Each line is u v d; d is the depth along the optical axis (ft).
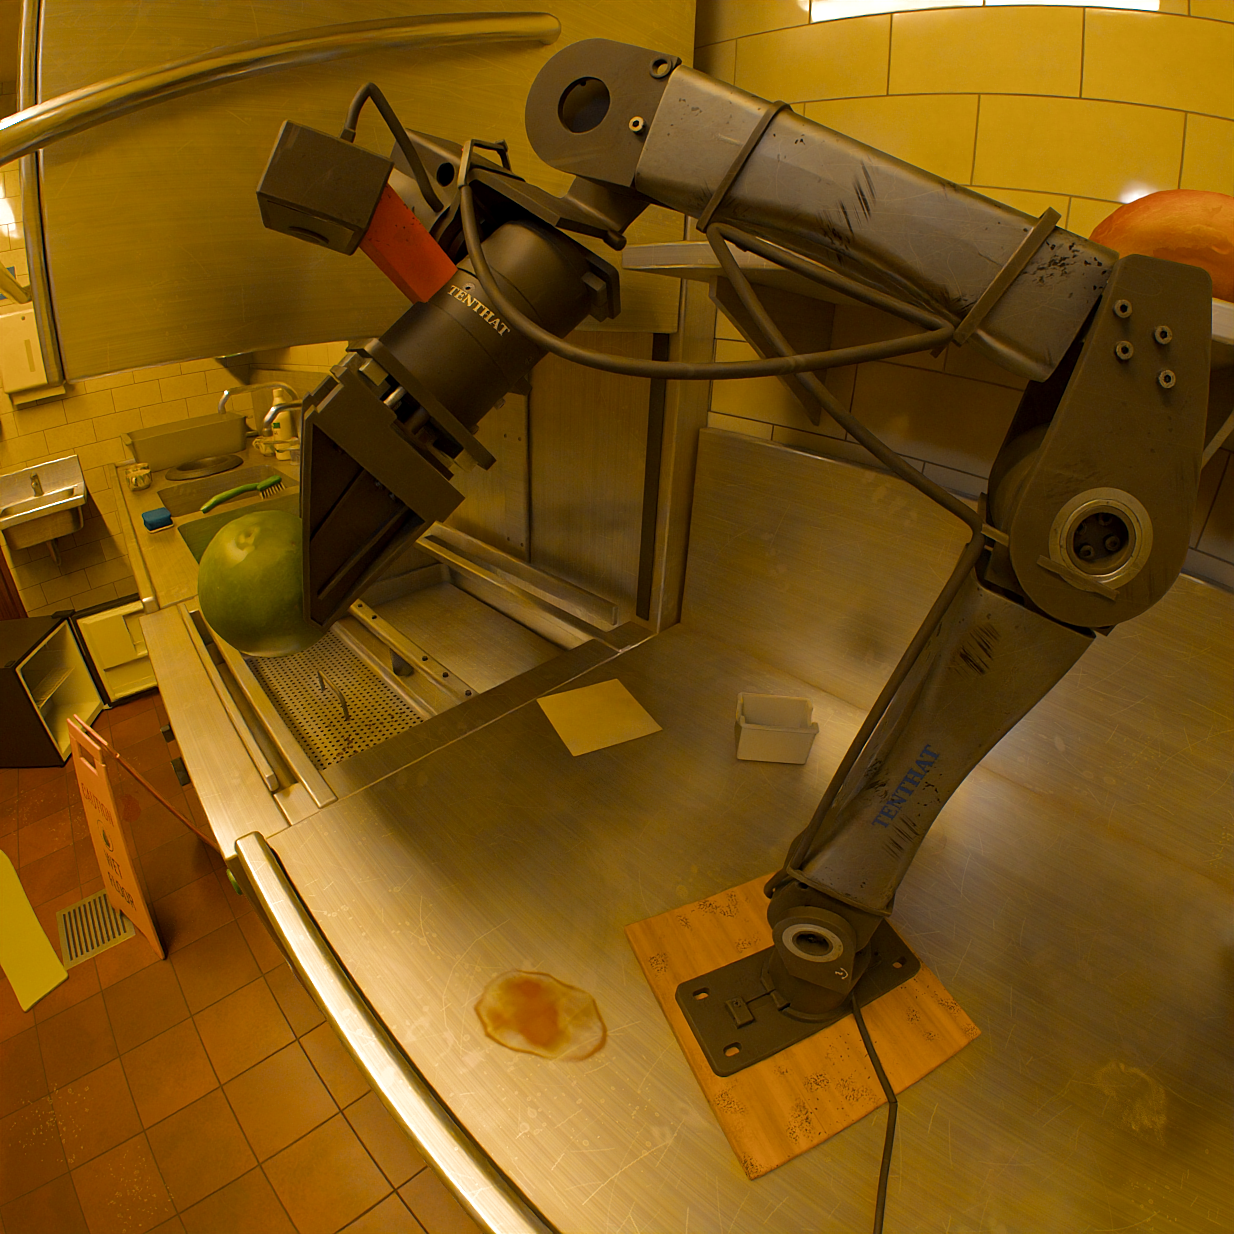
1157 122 0.950
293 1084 3.030
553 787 1.915
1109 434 0.469
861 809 0.871
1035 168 1.263
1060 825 1.733
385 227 0.665
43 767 5.182
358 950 1.329
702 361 2.319
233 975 3.649
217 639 2.612
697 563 2.730
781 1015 1.170
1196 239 0.663
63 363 0.846
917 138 1.460
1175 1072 0.919
